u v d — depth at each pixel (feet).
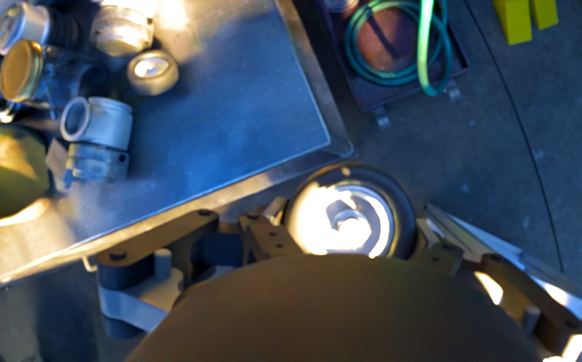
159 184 1.378
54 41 1.310
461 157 3.743
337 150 2.158
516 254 3.151
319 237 0.517
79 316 5.168
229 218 4.422
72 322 5.226
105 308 0.274
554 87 3.437
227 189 3.395
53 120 1.446
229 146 1.301
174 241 0.338
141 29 1.212
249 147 1.282
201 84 1.326
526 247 3.553
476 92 3.684
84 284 5.096
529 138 3.537
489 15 3.610
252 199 4.343
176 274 0.319
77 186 1.496
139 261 0.286
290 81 1.241
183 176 1.350
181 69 1.348
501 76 3.618
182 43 1.346
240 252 0.431
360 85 3.494
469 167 3.722
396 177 3.925
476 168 3.702
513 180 3.594
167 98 1.364
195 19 1.332
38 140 1.495
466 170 3.731
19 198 1.597
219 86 1.308
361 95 3.494
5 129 1.428
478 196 3.699
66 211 1.520
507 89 3.599
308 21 4.140
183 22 1.345
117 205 1.435
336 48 3.434
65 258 2.588
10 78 1.033
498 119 3.628
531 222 3.539
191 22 1.336
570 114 3.392
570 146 3.401
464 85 3.717
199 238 0.389
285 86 1.246
